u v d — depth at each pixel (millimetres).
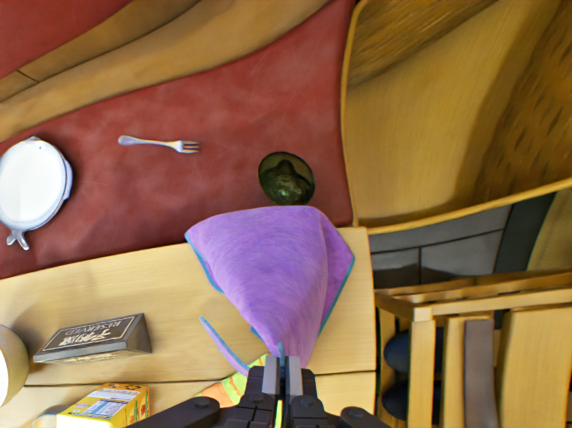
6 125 753
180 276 371
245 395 123
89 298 425
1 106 746
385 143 704
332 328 309
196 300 370
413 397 463
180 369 394
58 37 485
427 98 671
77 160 661
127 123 597
